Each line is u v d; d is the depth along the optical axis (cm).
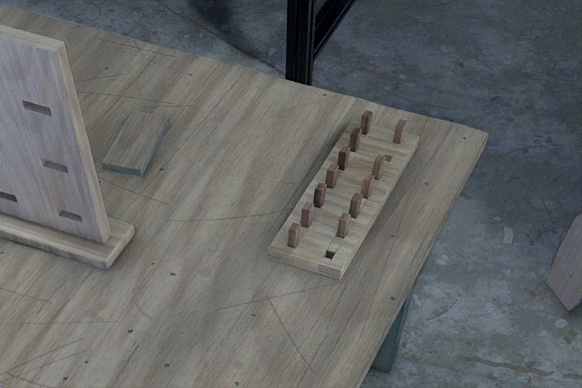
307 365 119.8
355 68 260.3
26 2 274.7
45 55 98.4
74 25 157.3
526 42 267.5
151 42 265.3
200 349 120.9
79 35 155.8
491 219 229.5
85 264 128.6
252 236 131.8
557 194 234.5
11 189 124.4
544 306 214.8
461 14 274.3
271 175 138.4
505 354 207.3
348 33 268.7
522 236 226.6
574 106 252.8
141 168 136.9
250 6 275.1
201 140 142.4
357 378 118.8
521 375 204.2
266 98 147.8
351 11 274.4
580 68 261.5
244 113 145.8
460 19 273.0
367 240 131.6
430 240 131.8
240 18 271.9
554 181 237.0
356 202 128.2
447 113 250.5
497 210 231.2
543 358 206.8
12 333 121.9
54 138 110.7
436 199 136.2
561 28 271.3
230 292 126.2
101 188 136.5
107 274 127.6
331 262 126.0
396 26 270.8
